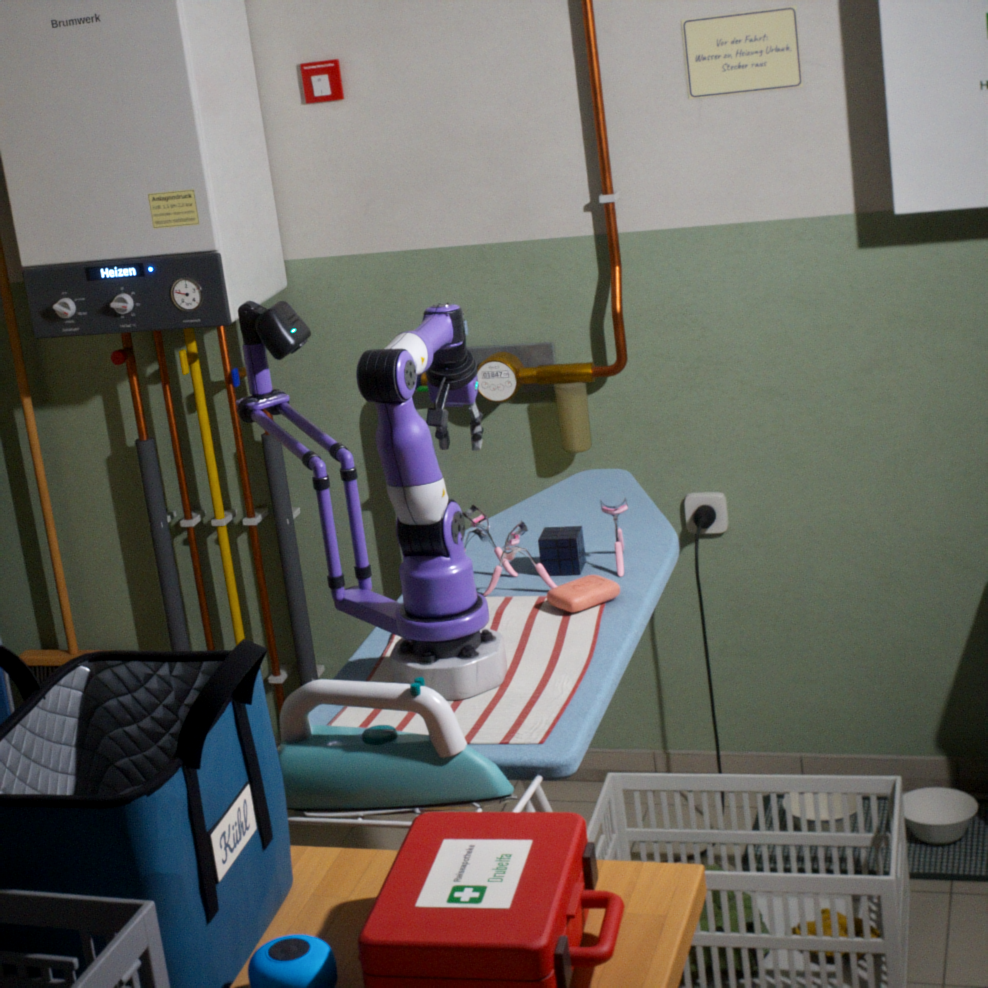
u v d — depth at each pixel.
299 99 3.895
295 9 3.845
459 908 1.785
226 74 3.764
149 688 2.073
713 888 3.152
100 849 1.733
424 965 1.739
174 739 2.084
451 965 1.730
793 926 3.398
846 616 3.779
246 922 1.915
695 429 3.785
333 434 4.075
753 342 3.695
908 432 3.636
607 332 3.795
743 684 3.897
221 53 3.747
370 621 2.536
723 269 3.677
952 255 3.518
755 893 3.131
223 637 4.315
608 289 3.770
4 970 1.749
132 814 1.722
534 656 2.520
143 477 4.181
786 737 3.895
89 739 2.092
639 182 3.690
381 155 3.864
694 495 3.805
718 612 3.873
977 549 3.650
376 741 2.194
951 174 3.326
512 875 1.829
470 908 1.782
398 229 3.895
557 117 3.713
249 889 1.924
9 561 4.470
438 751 2.173
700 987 3.211
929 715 3.774
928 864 3.536
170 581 4.234
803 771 3.893
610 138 3.687
